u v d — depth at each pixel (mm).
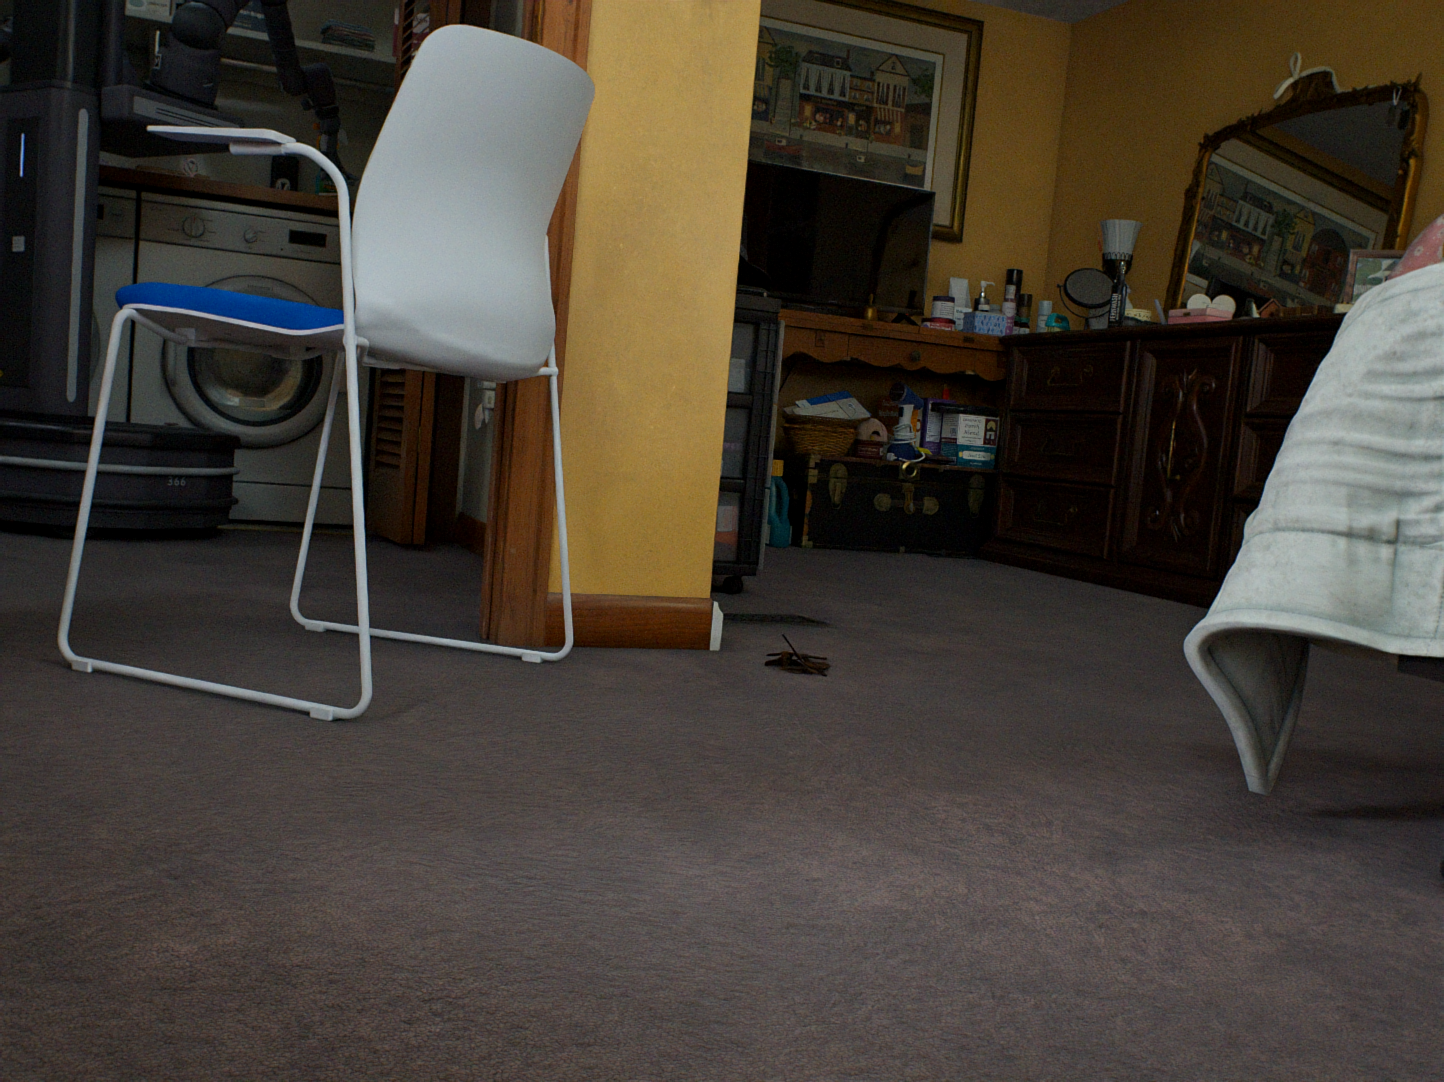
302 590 2493
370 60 3942
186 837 1068
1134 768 1607
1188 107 4497
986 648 2506
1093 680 2240
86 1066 699
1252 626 1244
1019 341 4512
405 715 1555
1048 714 1904
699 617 2200
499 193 1632
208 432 3201
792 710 1776
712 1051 777
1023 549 4454
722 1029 807
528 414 2058
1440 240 3271
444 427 3610
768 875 1098
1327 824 1420
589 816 1219
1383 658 1264
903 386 4611
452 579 2847
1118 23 4866
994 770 1535
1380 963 1016
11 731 1339
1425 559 1215
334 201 3596
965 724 1783
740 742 1565
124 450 2955
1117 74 4857
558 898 1004
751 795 1338
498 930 931
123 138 3117
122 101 2903
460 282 1567
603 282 2092
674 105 2102
